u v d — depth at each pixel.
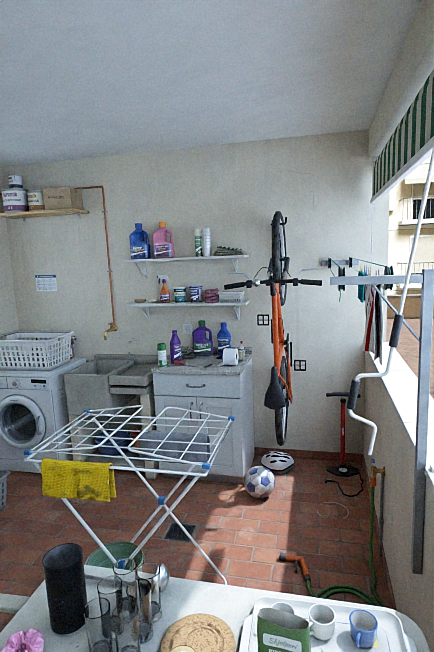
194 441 1.963
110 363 3.749
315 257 3.294
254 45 1.753
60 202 3.449
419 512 1.441
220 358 3.391
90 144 3.163
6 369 3.495
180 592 1.261
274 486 3.009
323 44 1.769
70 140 3.036
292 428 3.570
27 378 3.355
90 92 2.177
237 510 2.903
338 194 3.180
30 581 2.336
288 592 2.188
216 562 2.422
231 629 1.130
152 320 3.691
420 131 1.588
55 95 2.197
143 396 3.250
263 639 0.961
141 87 2.139
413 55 1.604
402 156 1.934
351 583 2.230
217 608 1.199
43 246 3.808
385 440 2.303
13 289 3.940
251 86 2.185
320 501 2.968
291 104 2.478
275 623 0.986
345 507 2.887
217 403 3.101
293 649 0.941
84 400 3.333
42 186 3.712
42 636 1.106
